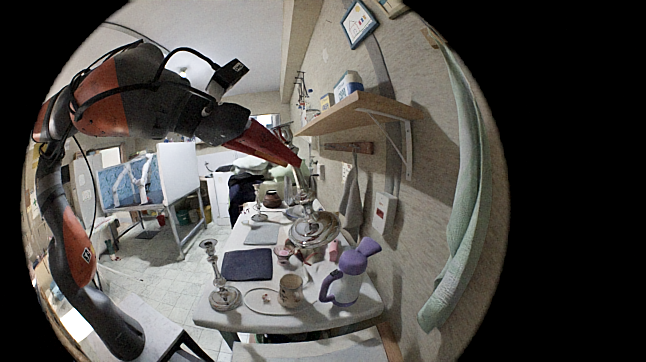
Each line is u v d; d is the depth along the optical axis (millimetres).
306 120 1045
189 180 2402
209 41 955
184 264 2000
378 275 475
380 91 338
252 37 1011
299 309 447
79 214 1497
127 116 120
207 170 3533
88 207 1667
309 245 314
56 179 122
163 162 1711
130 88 83
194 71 1559
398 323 281
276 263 687
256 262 681
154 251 2282
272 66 1773
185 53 1051
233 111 169
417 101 202
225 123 170
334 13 281
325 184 1212
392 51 180
